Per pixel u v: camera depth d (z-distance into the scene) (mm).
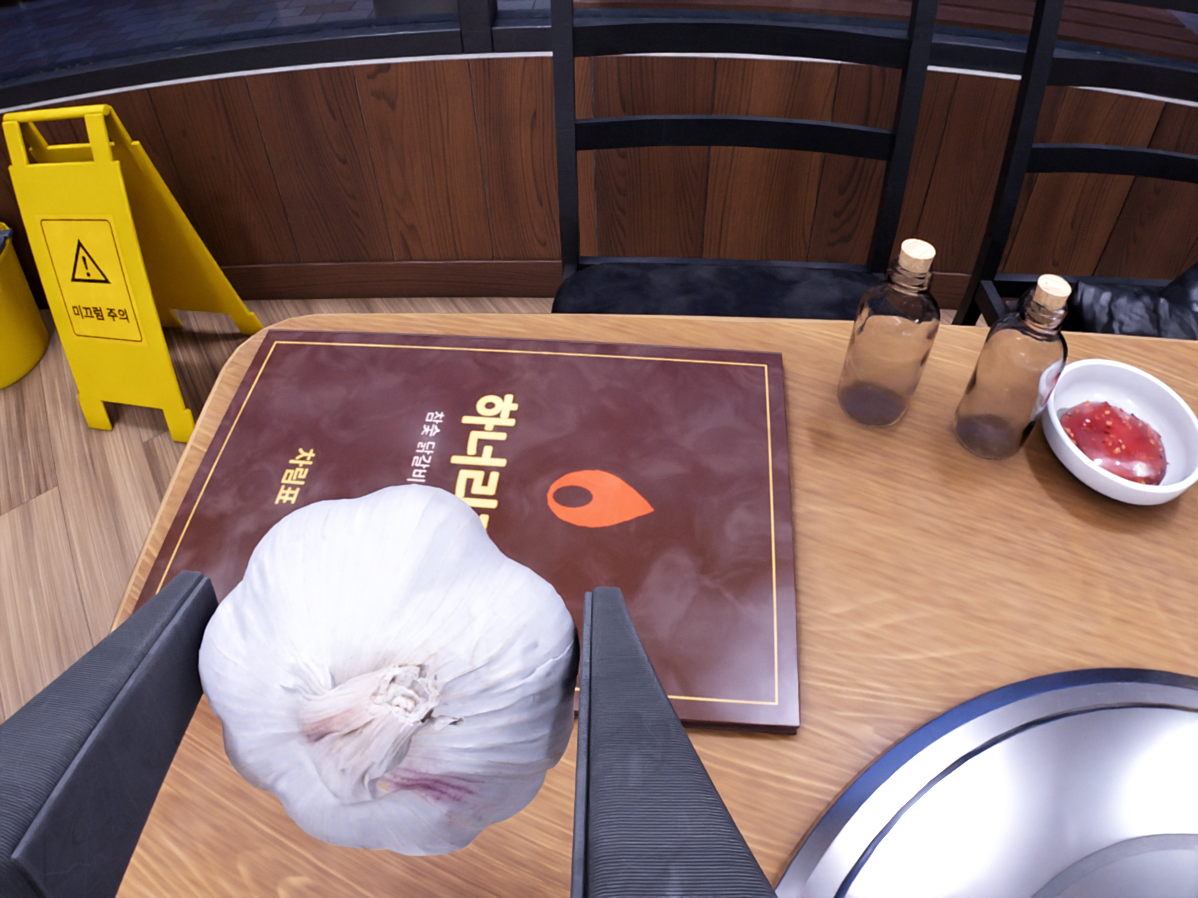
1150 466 382
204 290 1454
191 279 1427
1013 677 325
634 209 1457
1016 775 286
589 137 918
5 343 1451
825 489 392
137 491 1328
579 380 430
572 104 882
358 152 1383
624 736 82
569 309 892
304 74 1265
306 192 1449
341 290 1623
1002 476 394
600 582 352
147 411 1452
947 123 1278
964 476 395
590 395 423
